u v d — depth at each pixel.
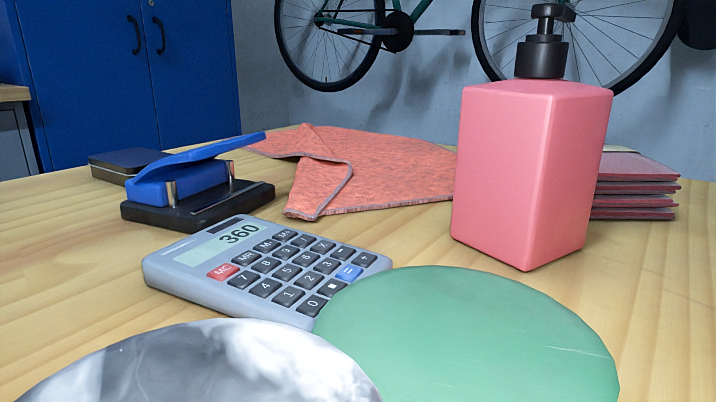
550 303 0.193
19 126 1.299
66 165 1.424
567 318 0.182
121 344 0.082
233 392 0.070
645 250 0.351
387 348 0.163
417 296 0.198
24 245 0.352
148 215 0.387
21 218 0.407
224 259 0.292
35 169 1.355
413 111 2.305
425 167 0.571
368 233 0.379
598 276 0.310
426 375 0.150
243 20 2.415
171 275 0.273
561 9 0.292
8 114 1.272
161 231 0.380
